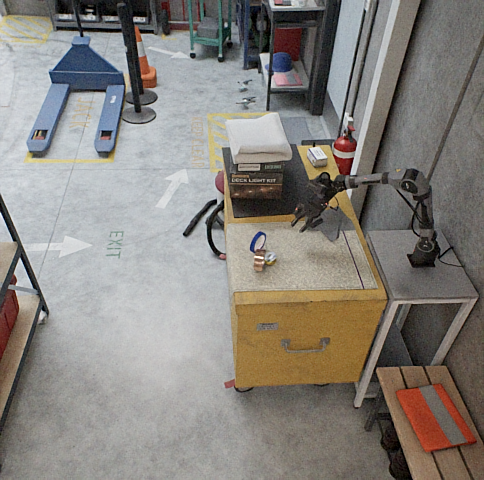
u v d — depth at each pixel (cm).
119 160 407.9
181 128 448.8
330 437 240.7
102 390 255.3
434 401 207.2
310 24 425.9
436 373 218.2
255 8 553.5
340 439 240.3
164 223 351.7
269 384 230.2
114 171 396.3
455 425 199.9
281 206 230.0
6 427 241.7
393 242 214.0
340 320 199.4
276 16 432.1
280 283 194.1
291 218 224.5
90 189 378.0
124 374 262.1
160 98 488.5
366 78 316.2
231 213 225.9
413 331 256.0
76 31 597.0
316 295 190.7
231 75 531.1
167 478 225.4
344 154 320.4
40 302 277.7
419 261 202.1
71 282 308.3
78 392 254.5
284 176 247.8
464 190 202.6
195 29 616.1
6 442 236.6
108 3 609.6
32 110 460.5
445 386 213.9
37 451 233.6
